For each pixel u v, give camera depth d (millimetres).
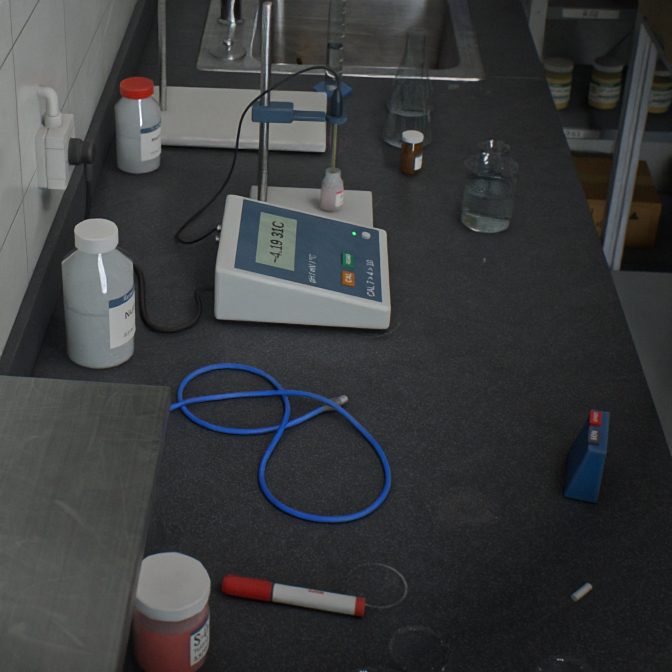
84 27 1972
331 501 1413
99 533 1067
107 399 1221
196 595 1179
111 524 1076
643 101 2833
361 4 2791
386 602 1286
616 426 1515
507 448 1484
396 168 2079
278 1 2810
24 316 1591
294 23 2827
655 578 1308
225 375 1612
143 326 1708
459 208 1964
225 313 1697
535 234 1894
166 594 1181
